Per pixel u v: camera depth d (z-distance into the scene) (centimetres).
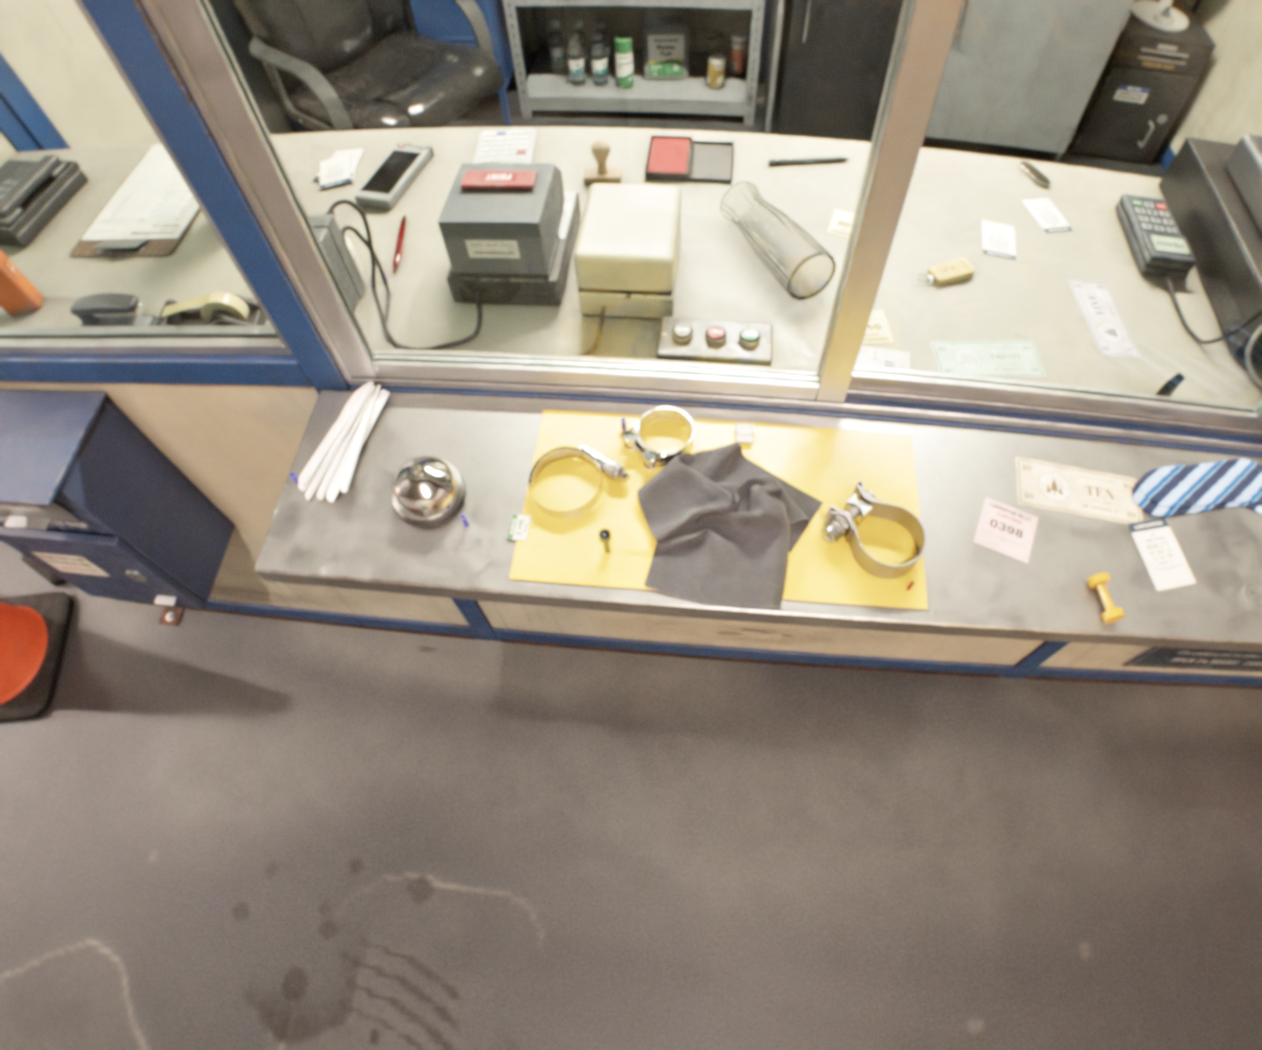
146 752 161.4
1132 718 162.6
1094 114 248.0
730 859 151.0
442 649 173.7
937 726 163.4
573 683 169.6
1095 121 250.4
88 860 149.3
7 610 164.8
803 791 157.4
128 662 172.1
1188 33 222.9
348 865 150.4
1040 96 233.1
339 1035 134.3
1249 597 75.1
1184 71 229.0
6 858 148.9
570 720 165.6
